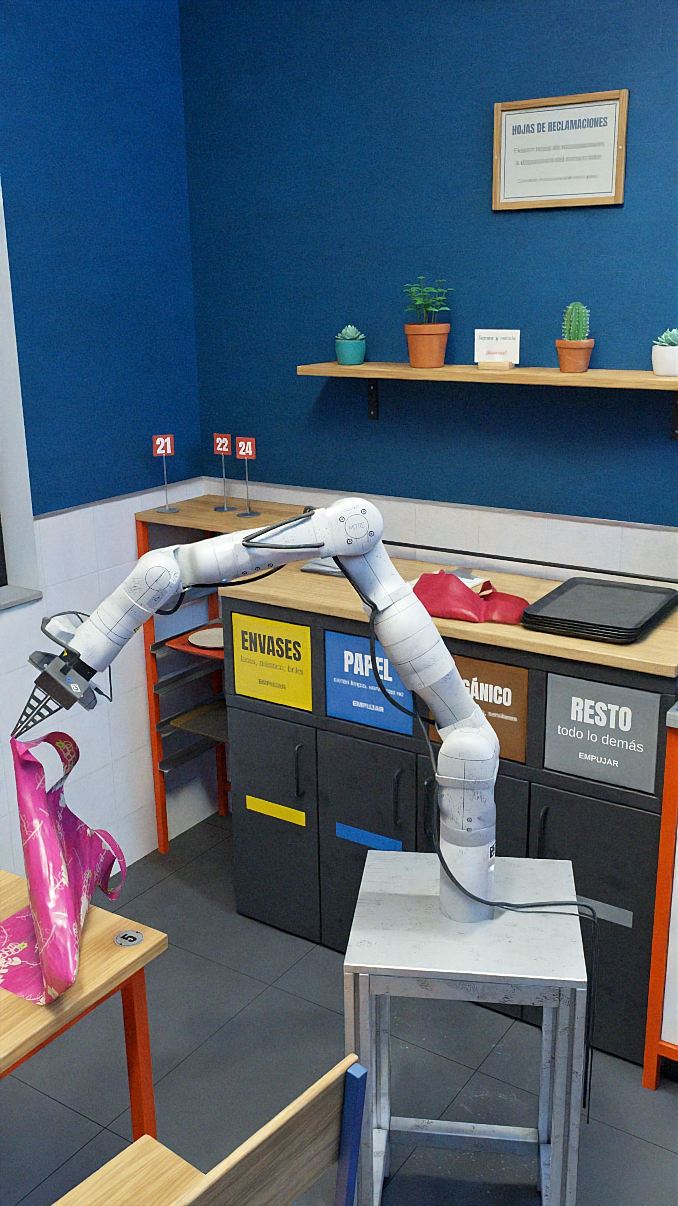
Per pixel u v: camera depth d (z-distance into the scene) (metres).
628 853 2.448
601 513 2.808
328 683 2.817
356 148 2.944
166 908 3.256
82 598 3.165
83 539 3.136
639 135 2.536
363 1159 1.842
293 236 3.120
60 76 2.840
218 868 3.471
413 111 2.829
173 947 3.065
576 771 2.478
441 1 2.718
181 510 3.284
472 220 2.811
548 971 1.713
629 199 2.582
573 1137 1.773
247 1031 2.719
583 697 2.423
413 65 2.799
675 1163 2.294
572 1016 1.720
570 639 2.445
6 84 2.708
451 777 1.779
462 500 3.023
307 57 2.960
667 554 2.738
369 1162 1.842
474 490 2.995
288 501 3.358
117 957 1.769
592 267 2.669
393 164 2.895
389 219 2.940
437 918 1.860
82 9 2.868
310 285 3.128
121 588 1.678
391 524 3.171
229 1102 2.486
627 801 2.421
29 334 2.874
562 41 2.581
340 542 1.708
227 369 3.366
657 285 2.594
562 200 2.653
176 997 2.852
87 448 3.099
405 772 2.741
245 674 2.970
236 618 2.940
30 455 2.934
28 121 2.777
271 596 2.832
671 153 2.506
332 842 2.934
